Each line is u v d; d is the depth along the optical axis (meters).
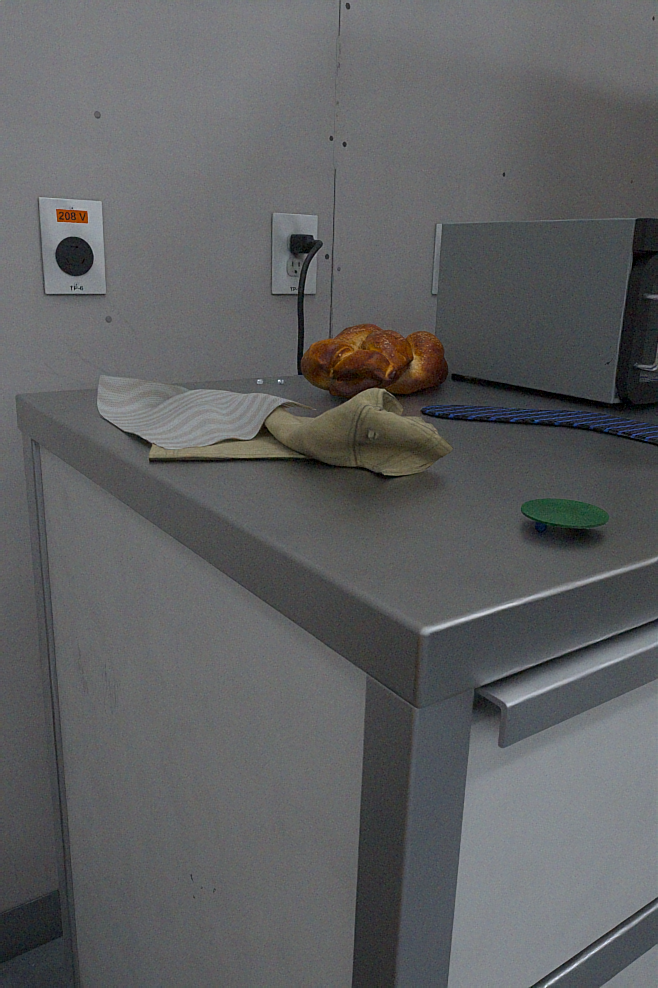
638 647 0.418
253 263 1.306
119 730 0.746
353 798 0.421
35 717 1.285
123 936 0.836
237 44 1.201
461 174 1.506
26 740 1.286
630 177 1.782
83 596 0.783
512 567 0.405
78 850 0.949
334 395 0.864
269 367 1.372
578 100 1.632
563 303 0.881
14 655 1.239
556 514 0.462
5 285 1.099
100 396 0.752
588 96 1.645
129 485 0.599
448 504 0.507
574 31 1.579
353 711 0.409
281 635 0.461
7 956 1.360
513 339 0.947
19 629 1.233
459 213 1.527
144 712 0.680
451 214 1.516
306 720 0.451
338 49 1.297
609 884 0.509
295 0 1.235
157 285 1.223
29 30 1.039
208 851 0.603
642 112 1.751
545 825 0.446
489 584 0.383
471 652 0.355
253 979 0.565
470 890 0.420
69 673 0.869
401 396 0.905
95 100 1.106
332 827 0.443
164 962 0.731
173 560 0.580
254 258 1.305
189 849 0.636
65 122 1.091
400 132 1.405
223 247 1.269
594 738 0.453
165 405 0.760
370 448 0.578
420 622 0.341
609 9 1.618
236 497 0.508
